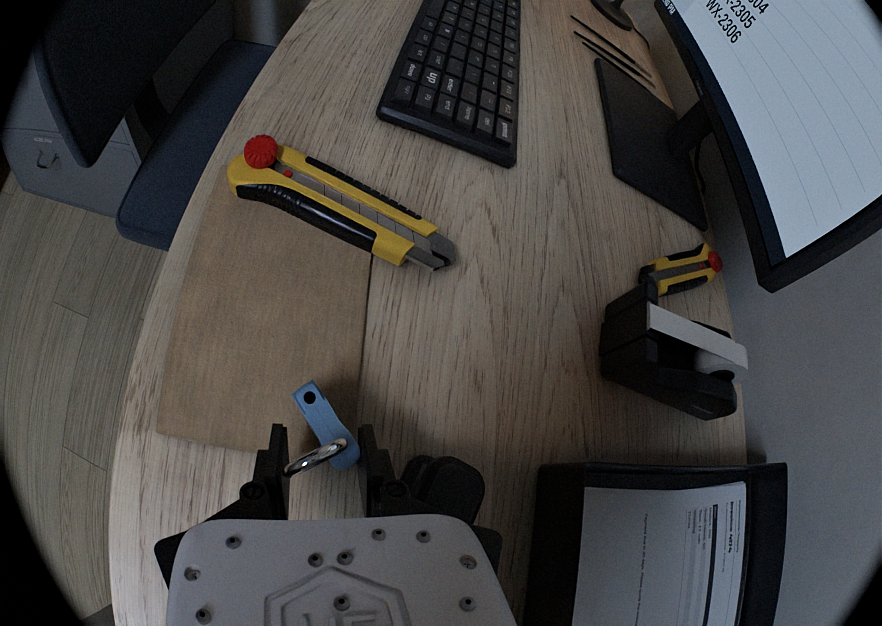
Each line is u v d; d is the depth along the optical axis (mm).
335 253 246
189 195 471
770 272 265
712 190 520
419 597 83
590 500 249
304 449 197
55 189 645
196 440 173
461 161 323
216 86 542
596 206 373
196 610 59
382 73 330
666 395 292
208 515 164
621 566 238
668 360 323
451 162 319
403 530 106
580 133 412
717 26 356
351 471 206
